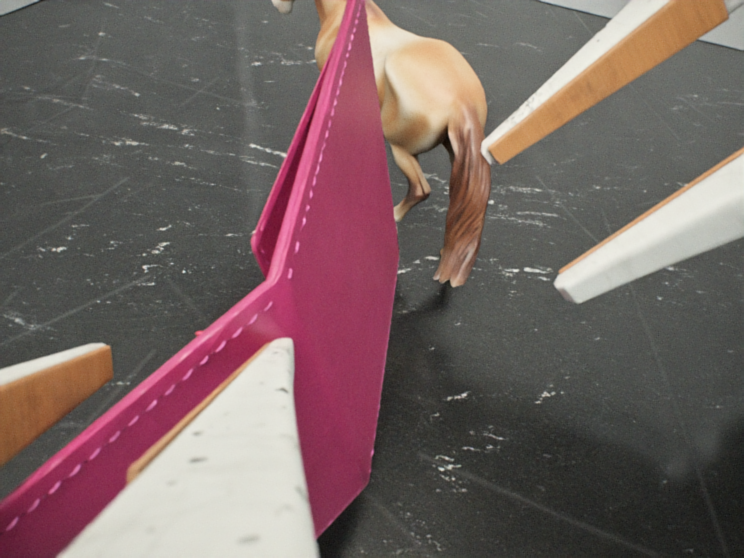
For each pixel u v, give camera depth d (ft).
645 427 0.982
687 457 0.948
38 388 0.302
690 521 0.873
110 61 1.724
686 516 0.878
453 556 0.809
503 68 1.902
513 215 1.360
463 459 0.914
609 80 0.497
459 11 2.217
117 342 1.017
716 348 1.120
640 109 1.779
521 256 1.261
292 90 1.689
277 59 1.819
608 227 1.357
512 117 0.524
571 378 1.042
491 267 1.229
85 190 1.299
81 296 1.084
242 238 1.230
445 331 1.095
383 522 0.835
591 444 0.951
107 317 1.054
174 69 1.721
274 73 1.753
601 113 1.741
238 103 1.614
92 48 1.772
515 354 1.070
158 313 1.070
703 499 0.899
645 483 0.910
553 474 0.908
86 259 1.151
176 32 1.895
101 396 0.941
